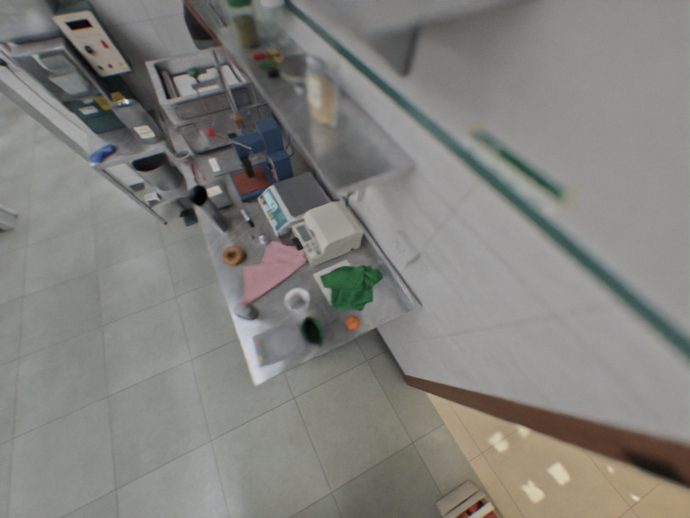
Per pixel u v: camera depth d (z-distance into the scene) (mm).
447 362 889
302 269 1004
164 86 1221
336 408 1530
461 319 680
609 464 1391
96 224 2218
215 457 1421
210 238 1080
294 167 1285
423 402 1542
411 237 725
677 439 332
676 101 218
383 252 971
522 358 531
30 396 1576
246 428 1486
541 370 497
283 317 912
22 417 1523
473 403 835
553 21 265
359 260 1022
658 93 225
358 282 948
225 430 1482
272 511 1311
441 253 627
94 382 1611
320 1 240
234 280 984
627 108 246
